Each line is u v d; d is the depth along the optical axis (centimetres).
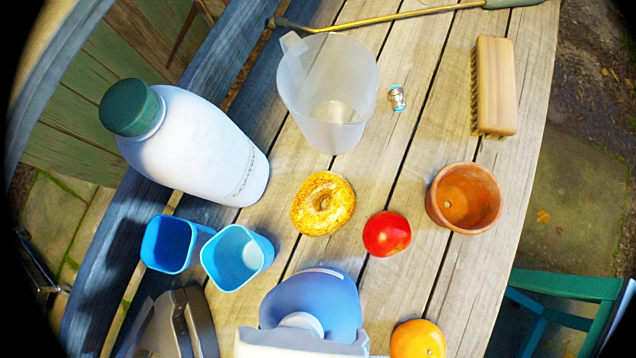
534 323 87.4
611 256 107.8
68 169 84.0
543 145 123.3
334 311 22.6
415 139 43.9
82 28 12.2
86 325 33.0
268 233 41.2
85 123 87.6
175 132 21.8
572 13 143.3
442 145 43.4
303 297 22.9
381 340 36.6
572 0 146.0
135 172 35.3
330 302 23.1
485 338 35.8
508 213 40.1
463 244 39.3
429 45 48.4
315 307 22.0
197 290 37.9
